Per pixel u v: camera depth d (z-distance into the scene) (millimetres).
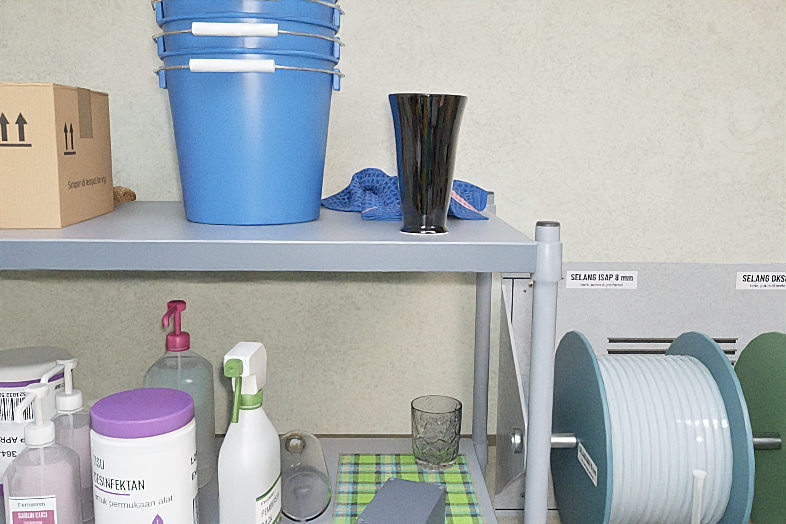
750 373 1166
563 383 1141
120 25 1183
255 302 1257
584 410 1025
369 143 1219
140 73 1195
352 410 1289
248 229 840
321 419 1291
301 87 860
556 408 1184
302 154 883
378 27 1190
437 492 951
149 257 752
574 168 1231
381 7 1186
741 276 1259
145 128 1209
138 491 841
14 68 1191
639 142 1226
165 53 858
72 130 866
